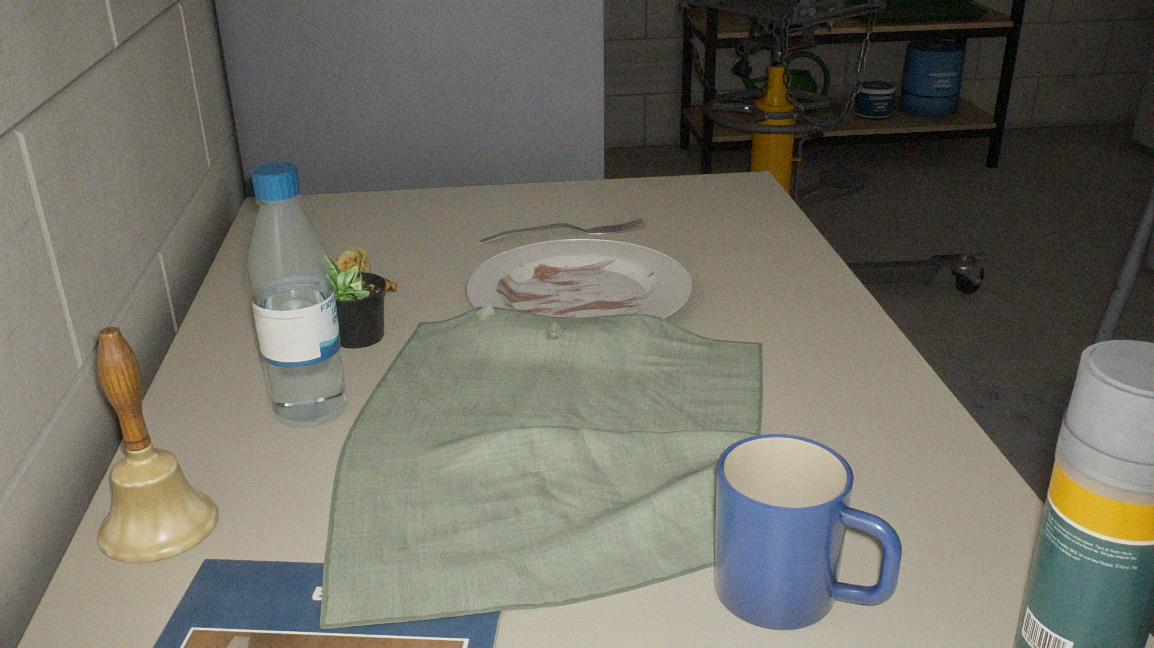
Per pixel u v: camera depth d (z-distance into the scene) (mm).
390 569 707
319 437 863
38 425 758
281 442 858
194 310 1080
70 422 816
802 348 983
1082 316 2649
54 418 790
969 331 2589
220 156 1351
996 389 1471
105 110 935
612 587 693
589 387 924
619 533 733
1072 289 2789
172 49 1158
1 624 684
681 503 753
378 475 811
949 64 3590
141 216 1017
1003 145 3889
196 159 1229
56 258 808
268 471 822
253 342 1015
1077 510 560
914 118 3662
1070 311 2675
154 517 729
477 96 1433
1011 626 657
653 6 3719
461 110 1439
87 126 889
